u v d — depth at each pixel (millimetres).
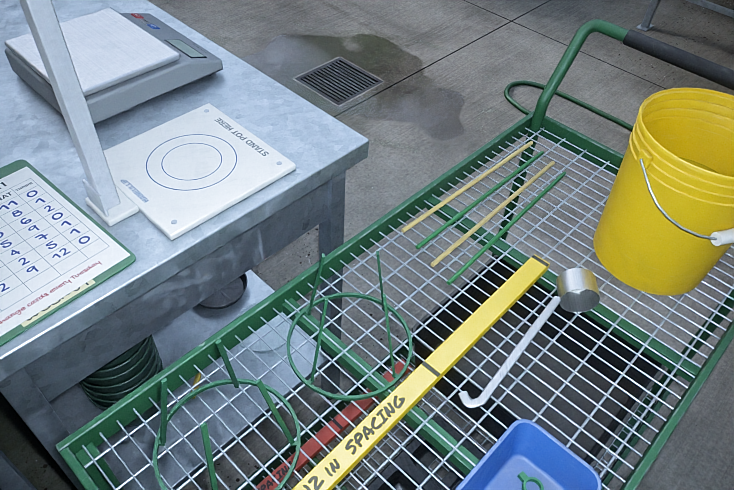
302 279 965
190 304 995
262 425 1633
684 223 876
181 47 1149
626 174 931
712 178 808
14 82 1124
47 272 812
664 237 909
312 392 1709
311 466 1326
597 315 987
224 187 935
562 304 967
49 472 1518
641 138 875
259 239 1038
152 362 1251
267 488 1255
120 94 1036
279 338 1545
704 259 929
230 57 1223
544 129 1327
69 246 846
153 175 946
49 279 804
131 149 987
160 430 754
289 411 823
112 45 1094
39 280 802
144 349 1203
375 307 1928
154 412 1364
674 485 1576
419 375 852
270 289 1654
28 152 987
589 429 1400
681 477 1592
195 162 973
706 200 835
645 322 1941
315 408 1676
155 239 869
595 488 715
